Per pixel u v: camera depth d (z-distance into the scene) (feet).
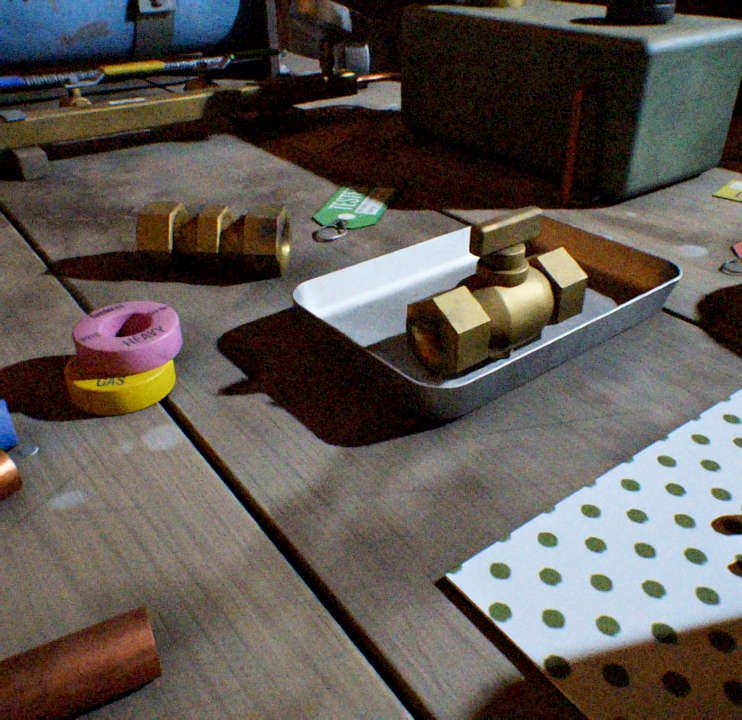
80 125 2.254
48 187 2.117
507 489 1.018
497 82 2.154
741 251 1.706
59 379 1.258
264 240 1.540
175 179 2.182
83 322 1.222
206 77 2.626
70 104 2.368
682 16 2.072
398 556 0.913
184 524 0.962
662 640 0.799
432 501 0.997
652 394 1.216
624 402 1.196
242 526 0.958
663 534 0.932
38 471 1.055
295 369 1.283
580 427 1.139
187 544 0.932
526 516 0.973
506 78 2.121
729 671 0.769
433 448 1.095
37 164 2.159
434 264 1.568
